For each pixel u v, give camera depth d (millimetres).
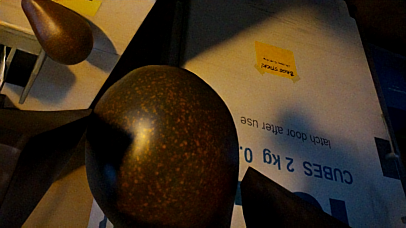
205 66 1043
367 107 1249
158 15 1391
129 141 139
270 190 147
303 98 1141
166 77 155
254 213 151
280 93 1111
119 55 612
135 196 137
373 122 1219
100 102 155
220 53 1097
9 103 768
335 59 1323
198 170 141
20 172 93
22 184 99
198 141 143
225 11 1214
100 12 527
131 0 504
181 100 149
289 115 1077
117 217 142
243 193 166
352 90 1265
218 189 147
